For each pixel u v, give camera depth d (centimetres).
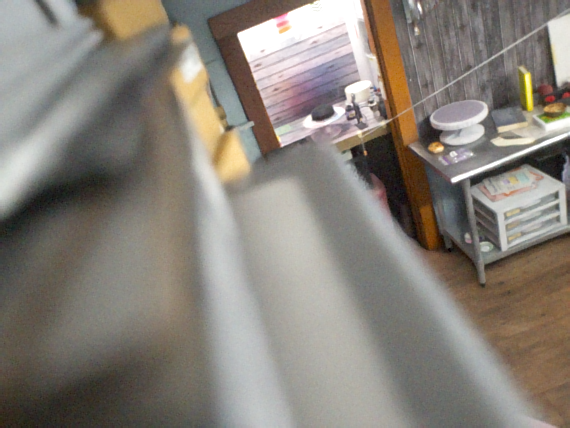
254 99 272.8
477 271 294.2
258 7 250.8
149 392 11.9
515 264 307.1
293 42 350.4
